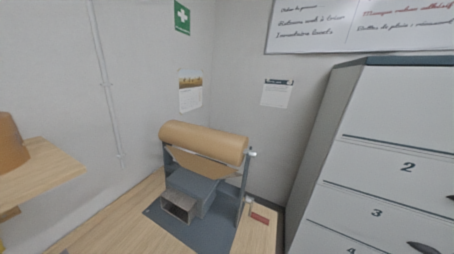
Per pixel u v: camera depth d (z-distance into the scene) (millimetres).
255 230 604
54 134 447
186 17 857
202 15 1000
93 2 466
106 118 575
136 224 610
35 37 376
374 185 616
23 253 440
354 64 606
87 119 517
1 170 256
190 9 879
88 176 559
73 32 438
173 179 578
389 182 589
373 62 514
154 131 821
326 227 769
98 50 489
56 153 329
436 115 480
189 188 536
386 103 528
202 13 995
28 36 366
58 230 508
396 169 567
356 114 577
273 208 1403
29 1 356
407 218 595
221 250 528
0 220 377
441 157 502
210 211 675
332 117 712
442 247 569
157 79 763
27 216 431
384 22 741
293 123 1100
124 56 587
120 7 538
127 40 585
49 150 340
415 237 601
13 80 359
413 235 602
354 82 570
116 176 666
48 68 408
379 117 548
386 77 509
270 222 639
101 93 540
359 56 827
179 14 803
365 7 757
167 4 722
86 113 511
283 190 1303
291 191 1246
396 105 517
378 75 517
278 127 1162
